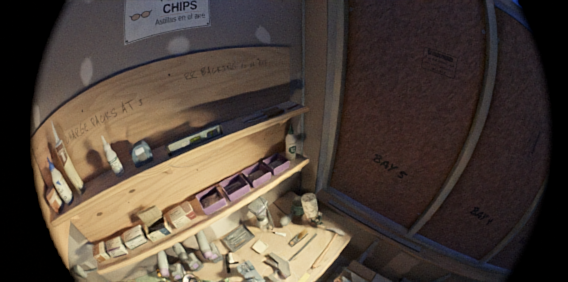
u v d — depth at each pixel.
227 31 0.559
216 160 0.724
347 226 1.165
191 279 0.582
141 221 0.466
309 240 0.911
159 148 0.489
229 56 0.598
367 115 0.923
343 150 1.153
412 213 0.841
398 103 0.753
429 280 0.597
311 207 0.947
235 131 0.583
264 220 0.981
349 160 1.141
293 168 0.907
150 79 0.400
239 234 0.949
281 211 1.150
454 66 0.449
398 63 0.673
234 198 0.701
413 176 0.793
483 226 0.371
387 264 0.933
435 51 0.499
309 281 0.669
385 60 0.720
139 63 0.356
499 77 0.247
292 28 0.789
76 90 0.163
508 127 0.250
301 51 0.902
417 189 0.786
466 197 0.512
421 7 0.443
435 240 0.700
